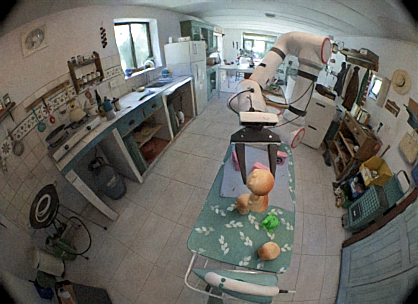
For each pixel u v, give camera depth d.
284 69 5.060
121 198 1.522
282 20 2.070
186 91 2.461
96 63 1.081
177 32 2.245
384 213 0.611
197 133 2.478
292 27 2.507
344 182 1.511
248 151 0.775
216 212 0.524
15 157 0.425
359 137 1.134
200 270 0.348
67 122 1.005
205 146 2.210
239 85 0.408
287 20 1.969
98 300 0.471
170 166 1.919
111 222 1.270
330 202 1.331
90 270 0.788
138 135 1.858
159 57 2.137
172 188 1.652
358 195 1.001
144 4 1.155
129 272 0.890
